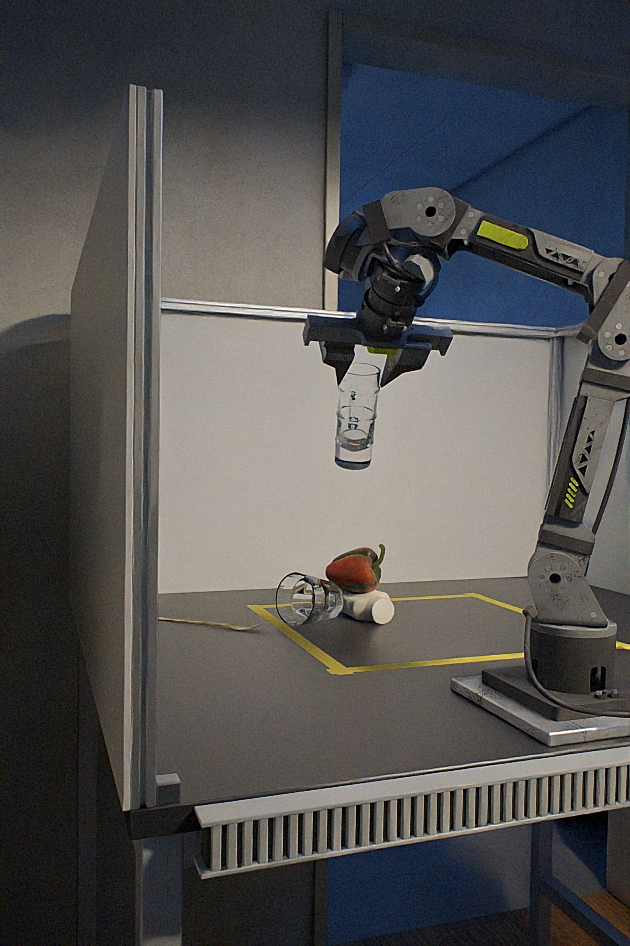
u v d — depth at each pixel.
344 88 3.031
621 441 0.902
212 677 0.980
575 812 0.727
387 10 1.708
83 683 1.436
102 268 0.811
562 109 3.394
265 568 1.590
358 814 0.658
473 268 4.268
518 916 2.001
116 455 0.673
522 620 1.334
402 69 1.853
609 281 0.887
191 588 1.541
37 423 1.516
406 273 0.892
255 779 0.684
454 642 1.176
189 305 1.504
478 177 4.222
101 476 0.812
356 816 0.658
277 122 1.641
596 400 0.841
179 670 1.008
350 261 0.916
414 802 0.675
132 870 1.602
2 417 1.496
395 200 0.888
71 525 1.384
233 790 0.661
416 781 0.692
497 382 1.754
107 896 1.589
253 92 1.623
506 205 3.961
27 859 1.538
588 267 0.843
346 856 2.281
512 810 0.709
